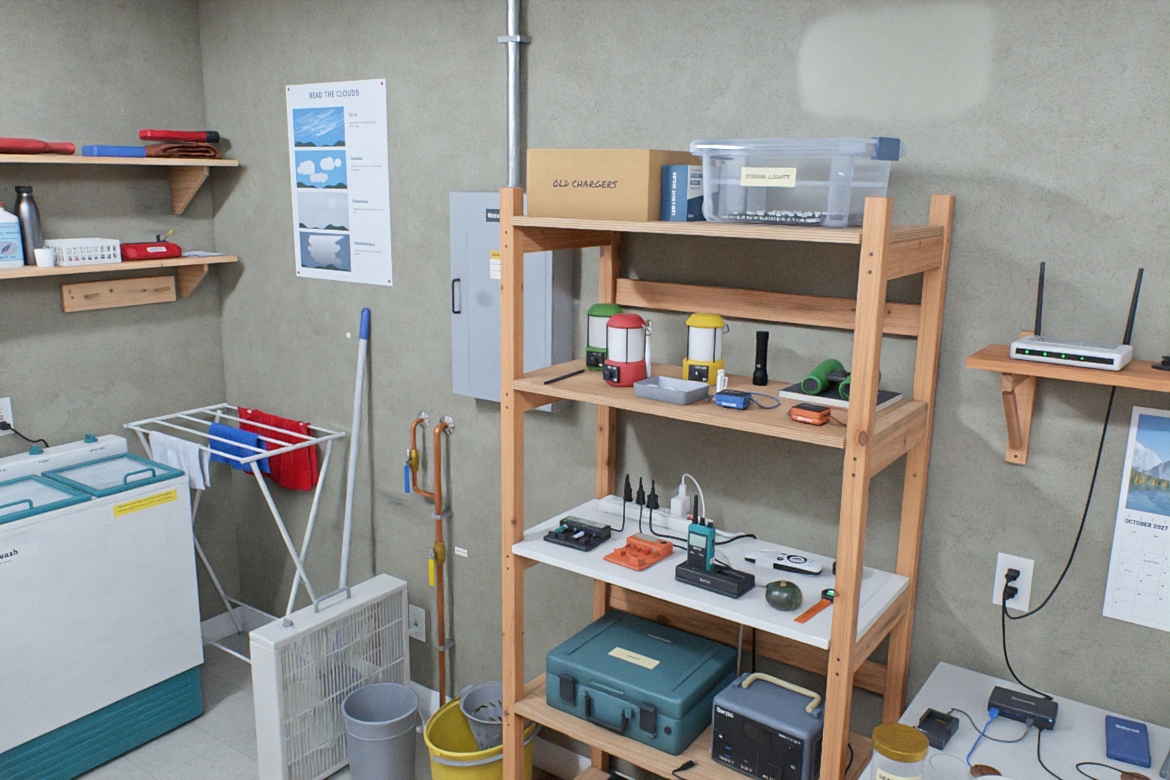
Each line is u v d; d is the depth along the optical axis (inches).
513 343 82.13
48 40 112.26
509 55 96.06
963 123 74.01
